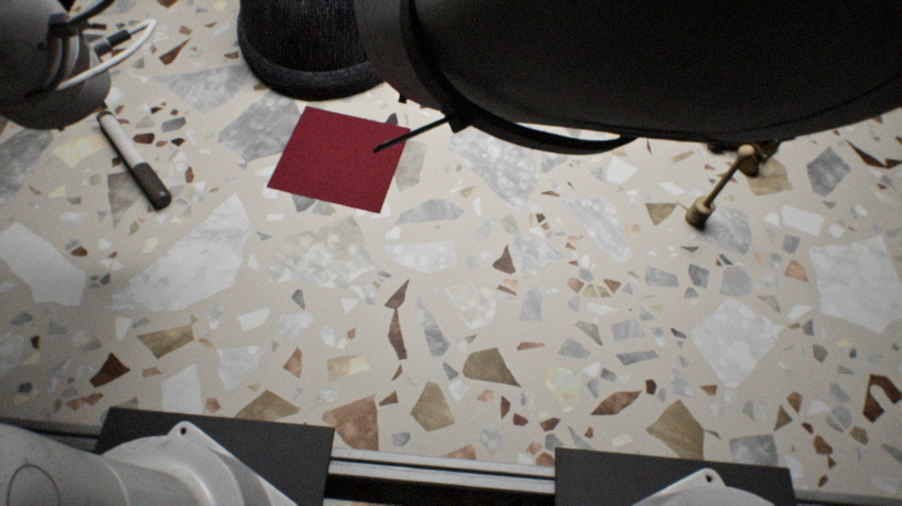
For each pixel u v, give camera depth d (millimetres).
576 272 528
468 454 453
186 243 536
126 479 263
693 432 463
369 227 547
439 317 506
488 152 590
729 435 463
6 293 509
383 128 602
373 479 436
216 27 668
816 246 545
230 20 673
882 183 581
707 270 532
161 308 505
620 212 559
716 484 416
